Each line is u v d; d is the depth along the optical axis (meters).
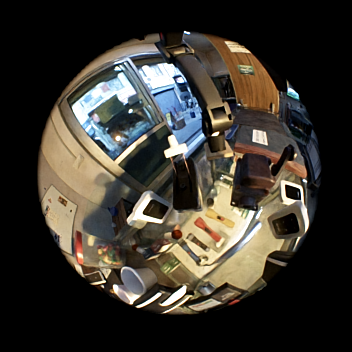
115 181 1.033
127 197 1.263
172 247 0.392
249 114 0.364
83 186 0.658
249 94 0.358
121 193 1.160
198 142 2.024
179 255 0.424
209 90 0.120
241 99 0.459
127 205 1.307
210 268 0.284
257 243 0.408
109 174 0.937
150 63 0.577
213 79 1.421
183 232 0.543
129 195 1.281
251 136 0.216
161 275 0.204
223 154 0.229
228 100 1.865
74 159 0.482
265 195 0.087
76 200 0.494
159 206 0.163
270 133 0.179
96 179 0.804
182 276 0.249
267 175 0.079
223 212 0.524
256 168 0.095
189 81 0.122
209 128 0.175
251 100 0.398
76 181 0.557
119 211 0.956
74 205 0.411
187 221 0.592
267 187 0.085
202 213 0.588
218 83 1.440
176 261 0.241
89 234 0.378
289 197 0.067
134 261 0.210
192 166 0.194
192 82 0.116
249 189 0.108
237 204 0.138
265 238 0.383
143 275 0.070
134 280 0.061
